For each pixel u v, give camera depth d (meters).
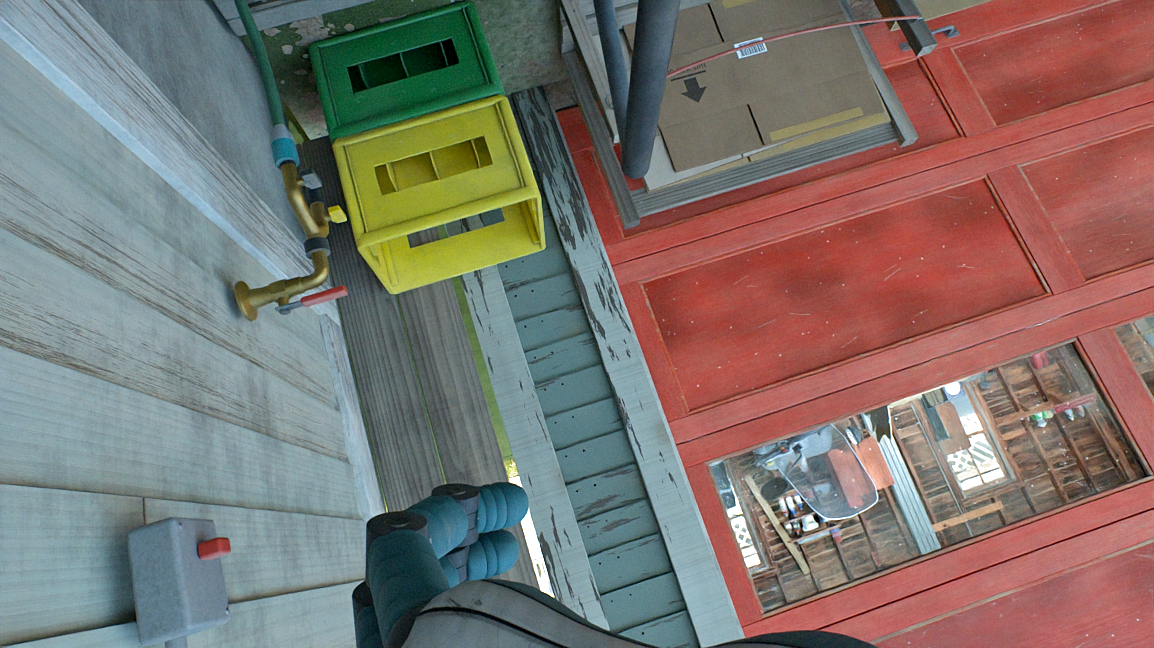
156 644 0.654
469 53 1.617
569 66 1.887
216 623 0.649
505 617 0.125
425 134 1.556
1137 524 1.823
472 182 1.522
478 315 1.847
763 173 1.810
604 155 1.807
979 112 2.187
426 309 1.749
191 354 0.903
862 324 1.996
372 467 1.550
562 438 1.780
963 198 2.113
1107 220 2.091
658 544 1.700
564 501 1.708
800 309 2.010
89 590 0.597
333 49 1.625
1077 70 2.246
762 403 1.918
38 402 0.599
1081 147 2.155
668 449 1.743
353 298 1.757
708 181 1.804
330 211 1.180
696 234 2.066
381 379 1.696
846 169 2.142
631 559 1.692
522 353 1.817
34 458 0.582
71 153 0.775
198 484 0.831
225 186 1.162
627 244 2.057
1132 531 1.818
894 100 1.855
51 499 0.576
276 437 1.122
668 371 1.945
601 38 0.774
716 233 2.069
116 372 0.735
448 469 1.633
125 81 0.909
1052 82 2.233
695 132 1.795
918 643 1.751
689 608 1.635
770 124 1.807
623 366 1.806
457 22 1.643
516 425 1.762
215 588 0.661
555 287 1.896
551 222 1.951
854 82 1.838
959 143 2.155
